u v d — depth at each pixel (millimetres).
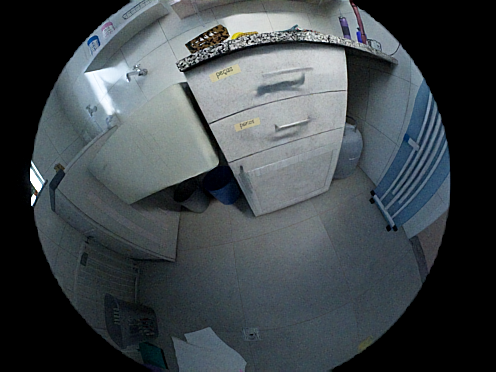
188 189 1071
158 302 558
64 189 181
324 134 418
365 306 226
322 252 565
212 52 192
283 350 230
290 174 551
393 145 391
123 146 299
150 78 492
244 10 278
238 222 881
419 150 168
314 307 374
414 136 189
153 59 411
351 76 475
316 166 540
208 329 403
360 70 371
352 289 344
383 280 260
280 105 330
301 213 771
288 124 351
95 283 297
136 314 335
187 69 225
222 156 1016
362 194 662
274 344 276
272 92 300
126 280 624
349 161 624
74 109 319
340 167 685
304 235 672
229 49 192
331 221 657
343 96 302
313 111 348
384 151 485
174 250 805
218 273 669
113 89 430
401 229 356
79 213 244
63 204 181
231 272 656
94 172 320
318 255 563
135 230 553
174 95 250
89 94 340
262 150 441
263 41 181
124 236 463
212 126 352
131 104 562
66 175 199
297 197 698
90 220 295
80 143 519
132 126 267
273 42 186
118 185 405
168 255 724
